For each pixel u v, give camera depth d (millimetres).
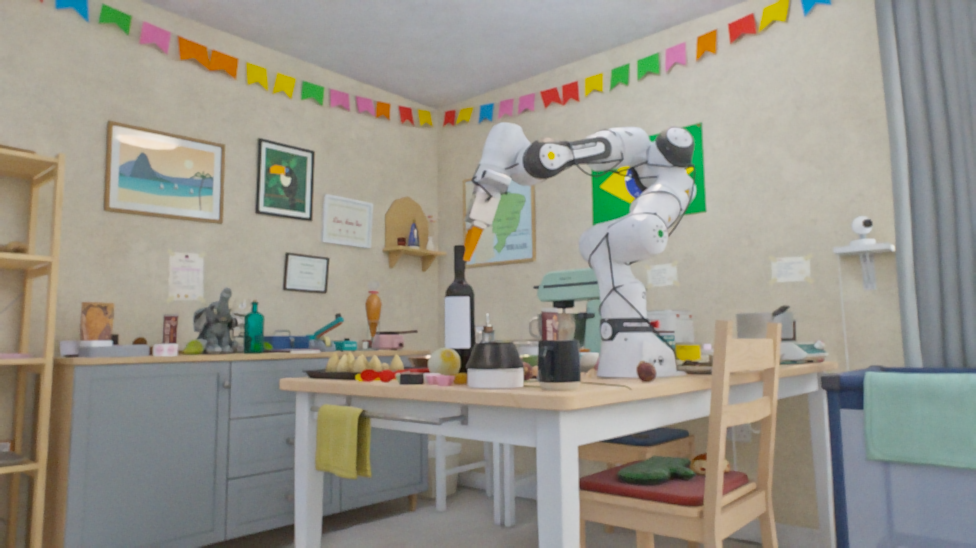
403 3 2824
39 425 2107
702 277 2875
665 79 3069
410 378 1331
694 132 2948
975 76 2209
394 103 3847
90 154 2586
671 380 1395
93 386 2132
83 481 2085
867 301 2439
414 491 3134
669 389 1335
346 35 3112
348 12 2896
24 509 2331
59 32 2538
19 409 2297
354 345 2971
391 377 1423
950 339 2196
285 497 2619
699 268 2887
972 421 1579
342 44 3205
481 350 1227
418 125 3983
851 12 2550
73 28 2576
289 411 2661
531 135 3591
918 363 2289
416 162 3945
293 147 3260
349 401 1513
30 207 2381
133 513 2193
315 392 1612
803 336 2579
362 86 3672
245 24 2994
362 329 3536
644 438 2374
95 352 2165
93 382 2133
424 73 3561
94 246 2571
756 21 2799
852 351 2459
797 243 2620
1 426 2299
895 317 2375
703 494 1508
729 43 2872
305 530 1576
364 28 3045
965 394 1586
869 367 2278
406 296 3797
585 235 1638
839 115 2551
